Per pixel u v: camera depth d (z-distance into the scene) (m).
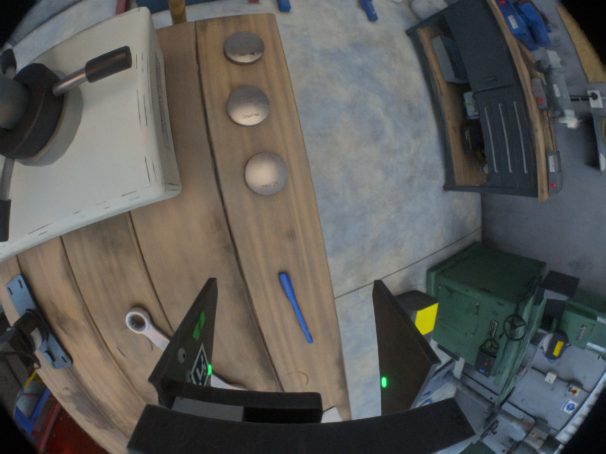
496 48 0.793
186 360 0.082
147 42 0.158
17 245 0.130
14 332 0.140
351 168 1.363
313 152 1.277
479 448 1.430
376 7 1.266
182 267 0.319
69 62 0.124
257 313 0.365
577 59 0.464
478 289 1.263
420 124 1.499
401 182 1.497
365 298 1.529
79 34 0.118
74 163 0.150
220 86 0.299
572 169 0.887
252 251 0.350
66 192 0.151
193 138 0.300
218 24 0.277
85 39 0.124
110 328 0.288
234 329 0.357
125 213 0.282
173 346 0.076
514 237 1.566
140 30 0.148
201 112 0.298
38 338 0.201
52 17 0.499
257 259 0.354
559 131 0.908
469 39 0.929
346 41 1.239
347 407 0.473
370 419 0.053
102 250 0.275
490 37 0.787
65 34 0.624
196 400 0.059
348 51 1.253
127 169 0.171
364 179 1.401
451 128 1.433
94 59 0.100
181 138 0.295
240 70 0.304
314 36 1.172
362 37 1.268
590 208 0.781
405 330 0.094
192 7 0.910
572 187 0.921
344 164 1.346
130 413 0.306
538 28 0.546
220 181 0.322
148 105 0.171
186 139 0.297
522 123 0.863
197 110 0.295
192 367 0.087
